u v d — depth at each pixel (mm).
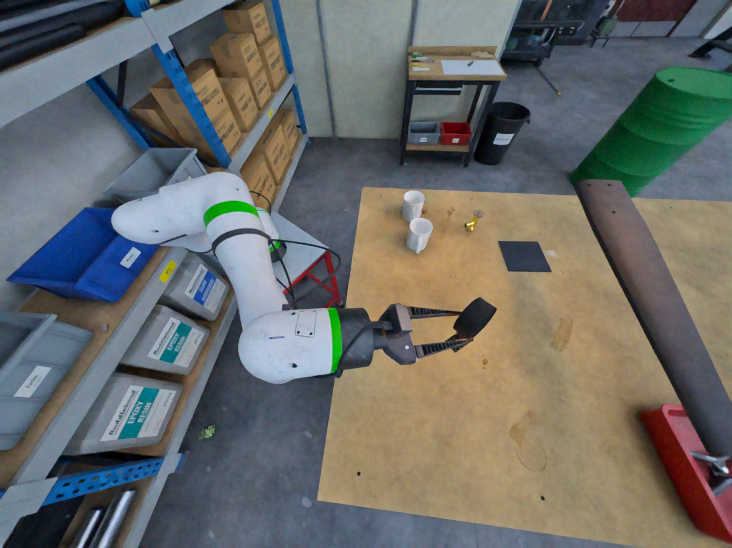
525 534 1105
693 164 2587
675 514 492
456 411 601
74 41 763
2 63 619
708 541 470
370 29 2193
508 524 490
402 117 2761
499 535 1105
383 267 849
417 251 831
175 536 1130
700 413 376
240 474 1249
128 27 883
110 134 1362
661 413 536
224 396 1454
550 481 524
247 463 1273
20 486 685
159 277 1075
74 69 741
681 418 578
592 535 478
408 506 508
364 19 2141
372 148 2928
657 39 4869
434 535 1110
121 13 966
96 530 1043
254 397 1447
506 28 2104
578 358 663
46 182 1118
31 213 1078
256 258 499
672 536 475
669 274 493
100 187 1331
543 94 3625
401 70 2427
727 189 2355
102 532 986
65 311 973
